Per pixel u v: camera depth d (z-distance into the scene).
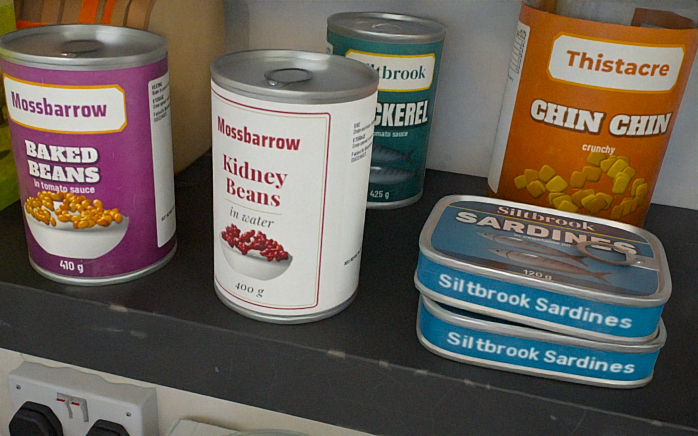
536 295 0.270
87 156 0.290
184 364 0.311
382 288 0.337
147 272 0.330
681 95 0.355
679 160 0.453
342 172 0.278
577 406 0.270
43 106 0.280
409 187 0.424
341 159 0.275
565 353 0.276
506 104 0.386
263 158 0.268
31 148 0.291
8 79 0.283
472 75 0.461
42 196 0.300
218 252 0.307
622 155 0.352
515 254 0.288
